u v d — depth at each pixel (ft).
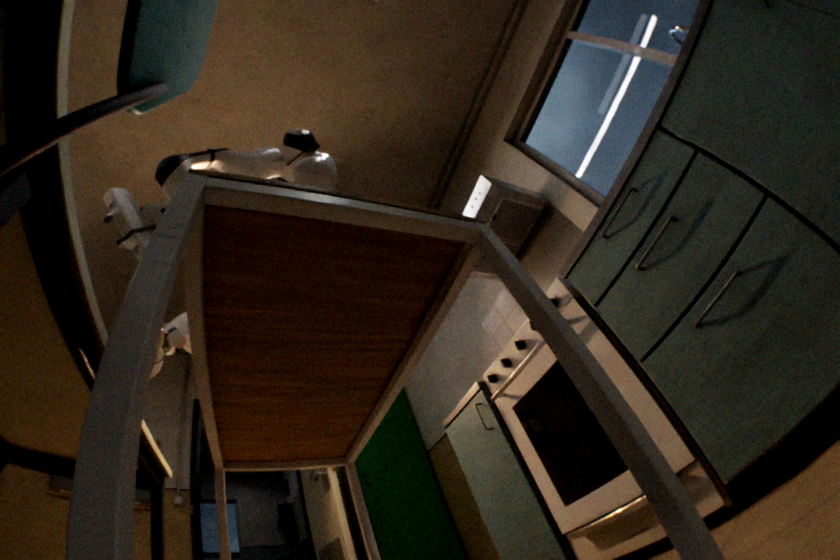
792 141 1.291
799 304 1.264
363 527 2.751
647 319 2.419
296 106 7.144
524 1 6.630
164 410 8.465
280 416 2.483
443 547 6.599
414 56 7.173
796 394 1.168
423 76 7.549
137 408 0.501
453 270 1.944
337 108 7.475
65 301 1.193
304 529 12.023
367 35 6.577
